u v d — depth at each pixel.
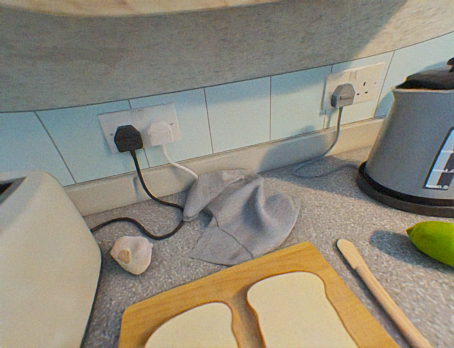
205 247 0.449
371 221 0.471
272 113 0.587
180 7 0.270
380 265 0.397
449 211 0.463
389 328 0.333
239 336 0.309
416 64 0.636
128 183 0.552
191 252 0.445
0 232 0.260
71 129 0.483
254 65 0.524
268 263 0.387
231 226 0.486
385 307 0.341
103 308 0.380
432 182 0.454
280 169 0.644
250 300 0.329
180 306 0.345
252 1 0.287
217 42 0.483
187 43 0.469
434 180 0.452
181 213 0.535
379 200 0.509
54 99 0.456
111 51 0.443
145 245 0.410
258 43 0.506
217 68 0.506
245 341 0.304
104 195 0.550
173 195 0.592
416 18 0.583
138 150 0.539
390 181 0.490
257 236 0.448
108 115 0.483
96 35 0.428
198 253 0.439
